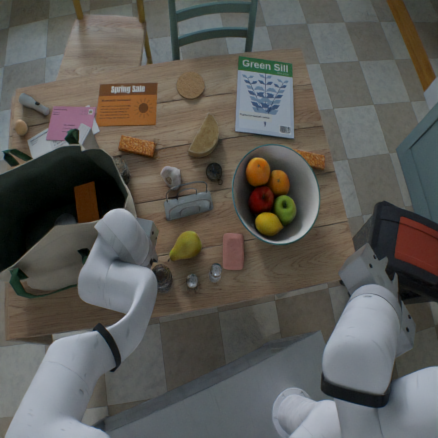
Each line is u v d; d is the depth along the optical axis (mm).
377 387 323
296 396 906
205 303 1012
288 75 1246
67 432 392
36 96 1183
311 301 1776
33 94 1185
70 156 852
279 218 1026
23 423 389
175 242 1059
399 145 2009
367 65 2232
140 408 1469
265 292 1029
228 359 1679
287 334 1724
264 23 2281
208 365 1667
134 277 577
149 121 1169
